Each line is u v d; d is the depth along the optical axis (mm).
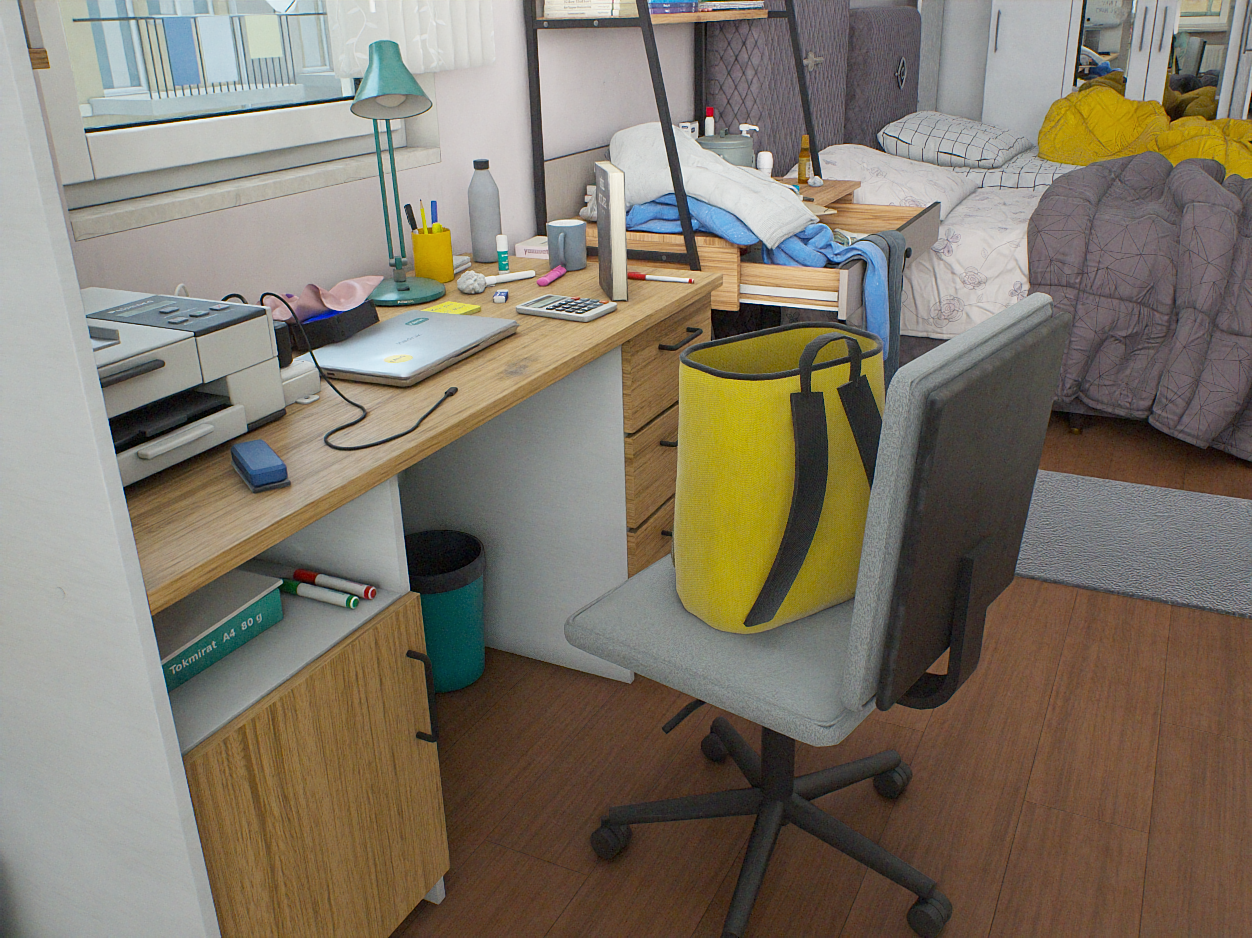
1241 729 2029
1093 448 3303
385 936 1532
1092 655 2269
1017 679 2197
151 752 1104
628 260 2683
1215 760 1949
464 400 1538
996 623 2395
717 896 1683
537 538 2192
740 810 1717
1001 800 1867
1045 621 2397
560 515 2146
